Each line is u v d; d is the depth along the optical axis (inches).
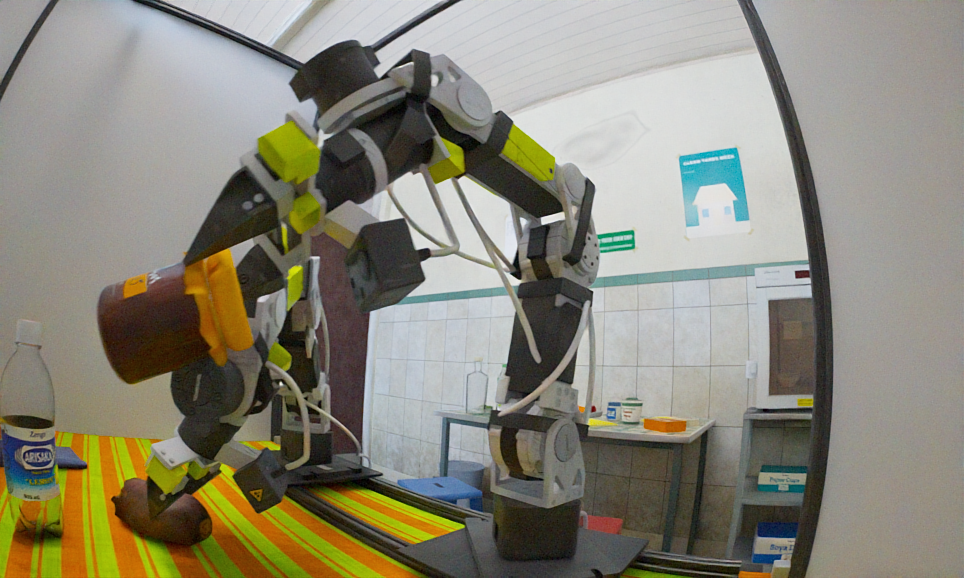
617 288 89.40
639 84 91.52
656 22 73.02
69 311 22.16
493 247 17.78
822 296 13.20
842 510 8.27
